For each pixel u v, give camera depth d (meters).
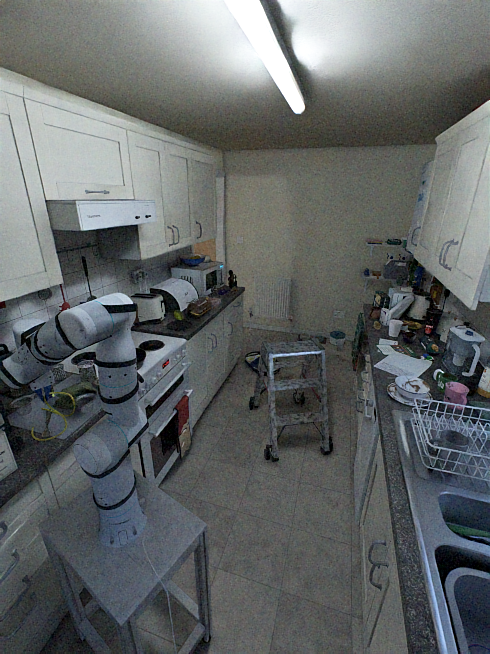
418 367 1.748
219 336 2.785
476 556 0.839
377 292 2.621
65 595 1.212
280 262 4.128
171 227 2.249
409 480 1.044
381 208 3.557
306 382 2.289
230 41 1.132
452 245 1.594
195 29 1.053
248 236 4.127
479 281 1.243
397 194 3.462
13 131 1.162
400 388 1.442
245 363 3.622
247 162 3.798
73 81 1.549
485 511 0.985
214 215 3.022
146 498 1.183
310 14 0.960
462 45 1.143
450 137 1.866
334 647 1.342
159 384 1.843
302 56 1.246
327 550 1.711
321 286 4.084
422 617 0.705
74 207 1.300
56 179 1.364
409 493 0.997
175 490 2.050
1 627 1.056
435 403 1.443
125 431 0.944
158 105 1.944
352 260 3.853
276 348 2.300
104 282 2.149
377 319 2.436
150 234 2.076
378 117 2.175
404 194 3.443
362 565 1.469
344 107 1.943
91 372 1.541
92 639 1.252
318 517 1.887
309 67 1.351
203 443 2.442
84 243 1.941
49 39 1.132
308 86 1.583
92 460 0.868
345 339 4.236
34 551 1.147
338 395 3.054
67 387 1.515
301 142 3.197
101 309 0.773
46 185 1.314
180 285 2.684
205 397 2.628
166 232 2.244
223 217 4.092
